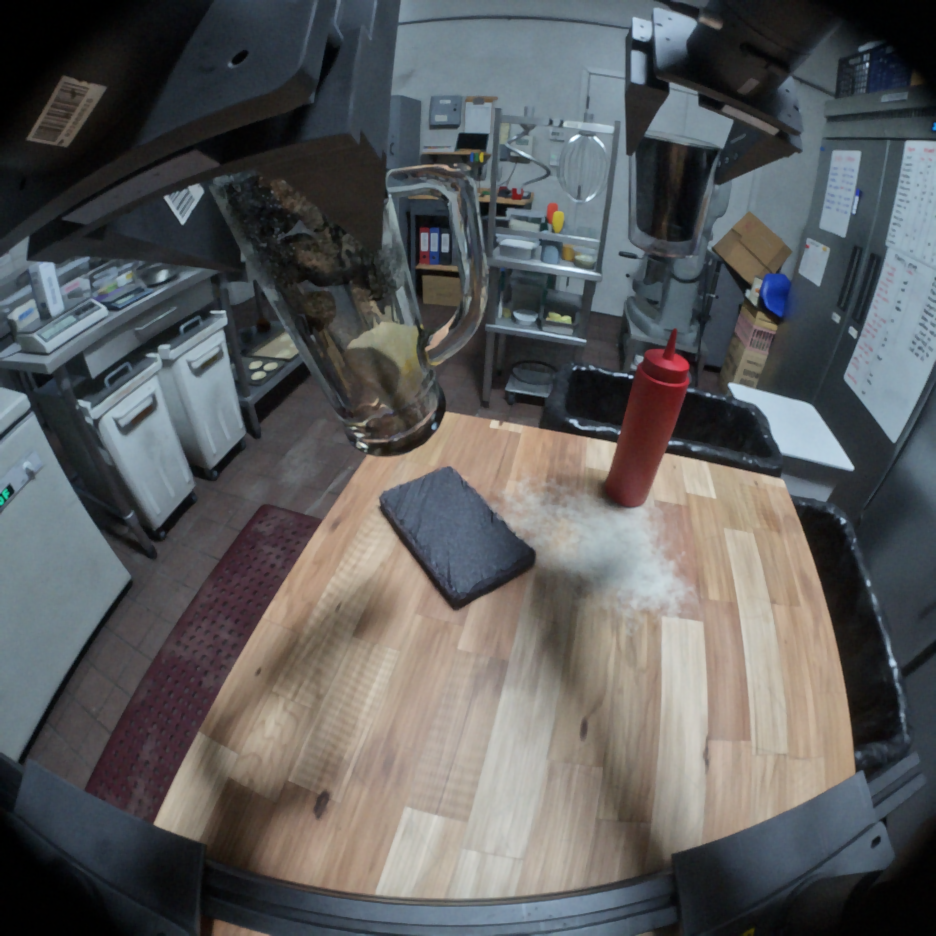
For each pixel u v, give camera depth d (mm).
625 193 2878
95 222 56
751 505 490
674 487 511
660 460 441
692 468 542
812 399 1653
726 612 370
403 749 272
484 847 217
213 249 125
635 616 370
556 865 205
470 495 456
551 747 278
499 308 2001
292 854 196
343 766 257
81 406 967
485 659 336
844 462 1046
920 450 858
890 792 166
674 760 263
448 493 457
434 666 328
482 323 3217
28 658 726
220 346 1542
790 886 128
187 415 1468
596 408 1027
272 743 261
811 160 2128
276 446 1955
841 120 1072
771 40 98
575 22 1992
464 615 368
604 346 3030
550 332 1945
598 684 319
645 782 251
